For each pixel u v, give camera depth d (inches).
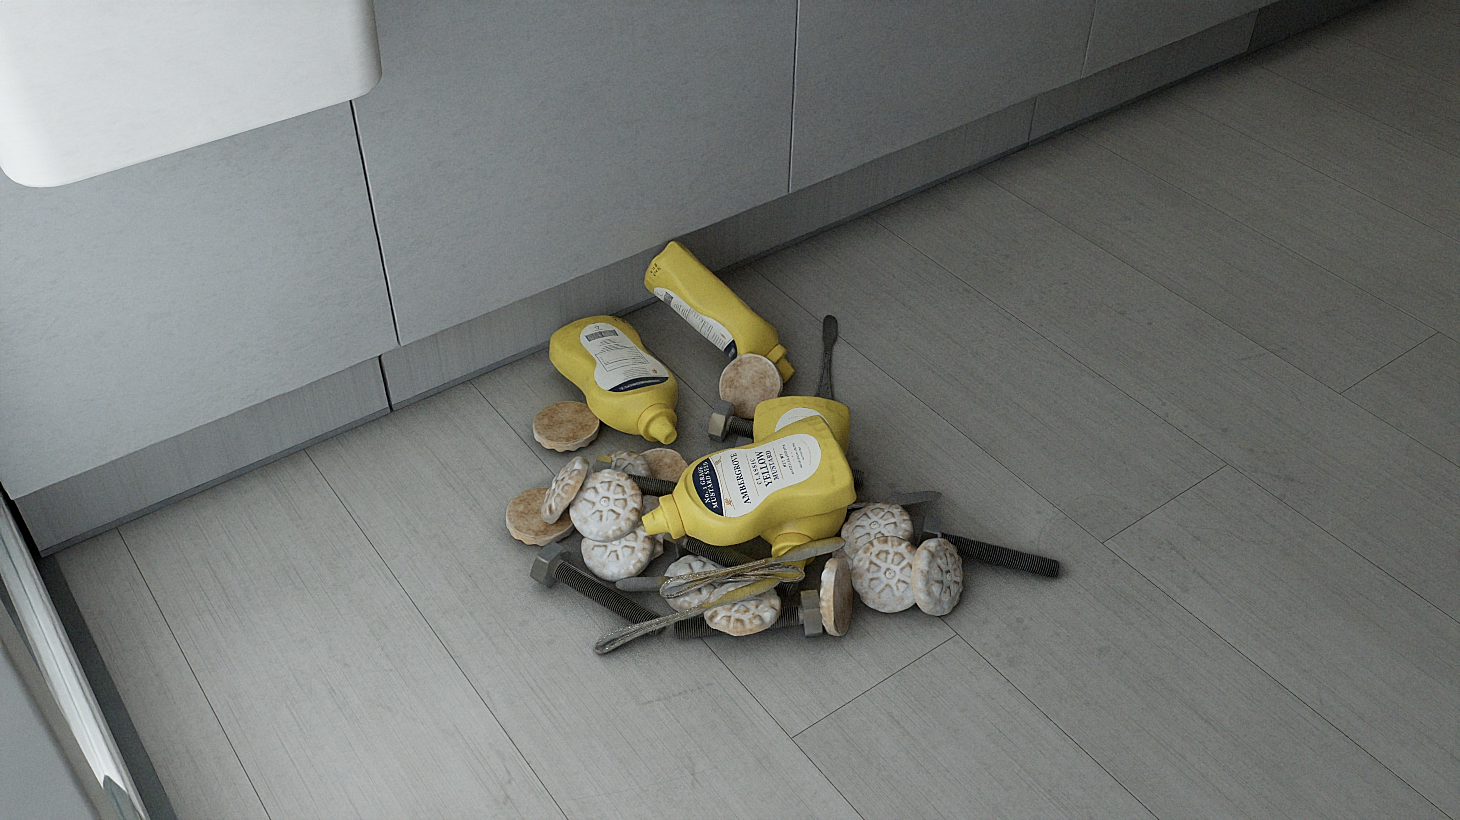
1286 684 45.32
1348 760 43.07
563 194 51.17
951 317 60.67
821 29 54.56
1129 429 55.03
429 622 47.03
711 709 44.34
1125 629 47.07
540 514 50.10
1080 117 73.68
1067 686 45.18
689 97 52.30
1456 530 50.85
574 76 48.44
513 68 46.68
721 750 43.14
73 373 43.01
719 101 53.37
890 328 60.02
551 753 43.00
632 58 49.57
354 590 48.11
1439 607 47.96
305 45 34.40
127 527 50.36
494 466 53.04
